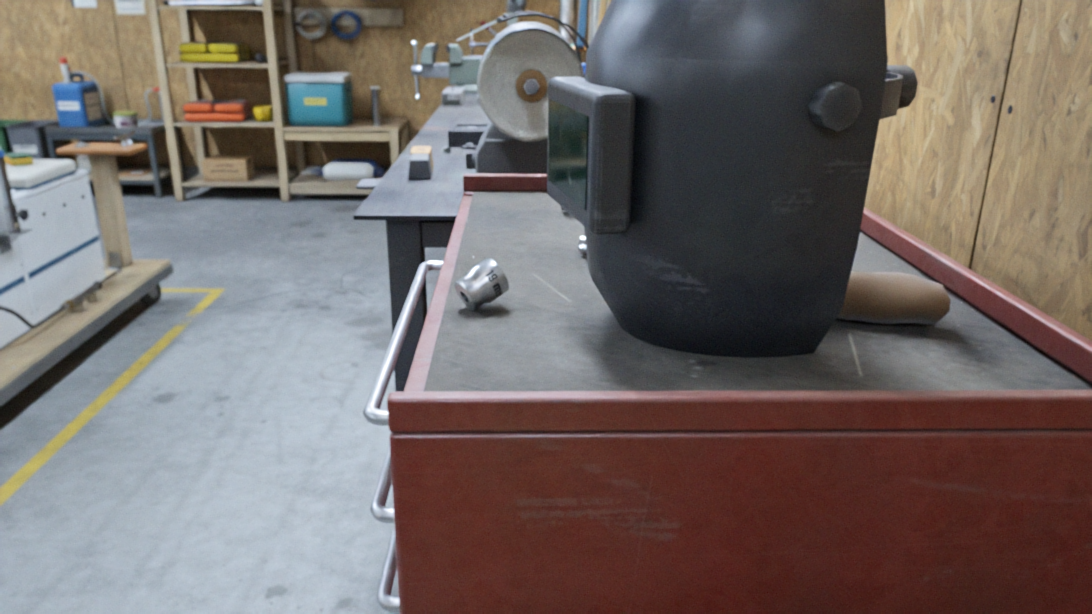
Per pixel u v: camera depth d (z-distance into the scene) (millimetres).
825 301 556
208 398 2608
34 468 2207
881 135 992
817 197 521
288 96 5024
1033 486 500
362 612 1701
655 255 553
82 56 5314
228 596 1742
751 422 480
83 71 5345
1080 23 639
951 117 831
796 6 485
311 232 4501
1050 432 489
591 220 536
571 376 553
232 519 2000
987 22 767
